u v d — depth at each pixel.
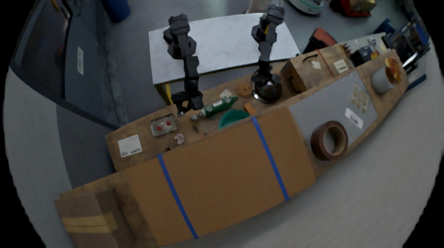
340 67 1.075
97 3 1.956
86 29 1.496
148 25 2.257
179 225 0.357
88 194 0.308
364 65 0.581
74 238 0.261
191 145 0.402
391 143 0.391
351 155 0.577
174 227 0.355
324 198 0.401
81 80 1.247
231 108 1.131
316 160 0.477
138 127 1.069
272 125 0.426
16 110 0.270
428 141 0.178
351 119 0.514
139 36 2.206
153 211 0.360
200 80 2.109
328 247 0.203
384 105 0.548
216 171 0.393
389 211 0.162
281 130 0.425
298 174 0.403
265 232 0.387
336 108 0.520
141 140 1.053
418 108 0.373
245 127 0.420
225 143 0.409
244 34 1.358
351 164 0.498
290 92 1.196
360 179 0.362
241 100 1.156
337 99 0.528
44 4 0.455
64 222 0.269
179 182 0.381
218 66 1.274
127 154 1.023
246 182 0.392
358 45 1.346
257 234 0.394
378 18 2.995
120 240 0.311
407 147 0.279
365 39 1.391
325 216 0.313
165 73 1.235
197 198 0.376
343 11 2.563
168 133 1.076
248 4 2.465
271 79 0.975
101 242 0.279
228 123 1.112
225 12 2.386
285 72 1.154
